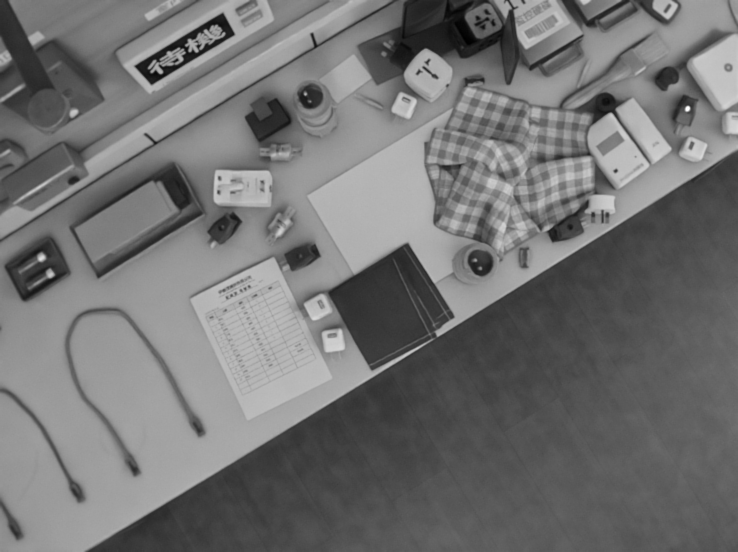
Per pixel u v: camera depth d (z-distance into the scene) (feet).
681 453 8.193
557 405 8.235
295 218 5.685
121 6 3.882
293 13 4.926
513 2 5.746
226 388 5.575
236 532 8.106
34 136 4.479
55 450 5.513
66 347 5.579
